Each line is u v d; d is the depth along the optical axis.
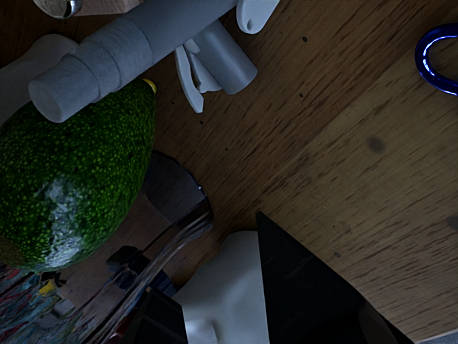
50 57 0.335
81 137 0.255
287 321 0.105
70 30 0.346
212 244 0.397
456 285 0.284
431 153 0.246
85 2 0.276
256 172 0.322
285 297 0.111
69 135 0.253
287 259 0.121
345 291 0.099
